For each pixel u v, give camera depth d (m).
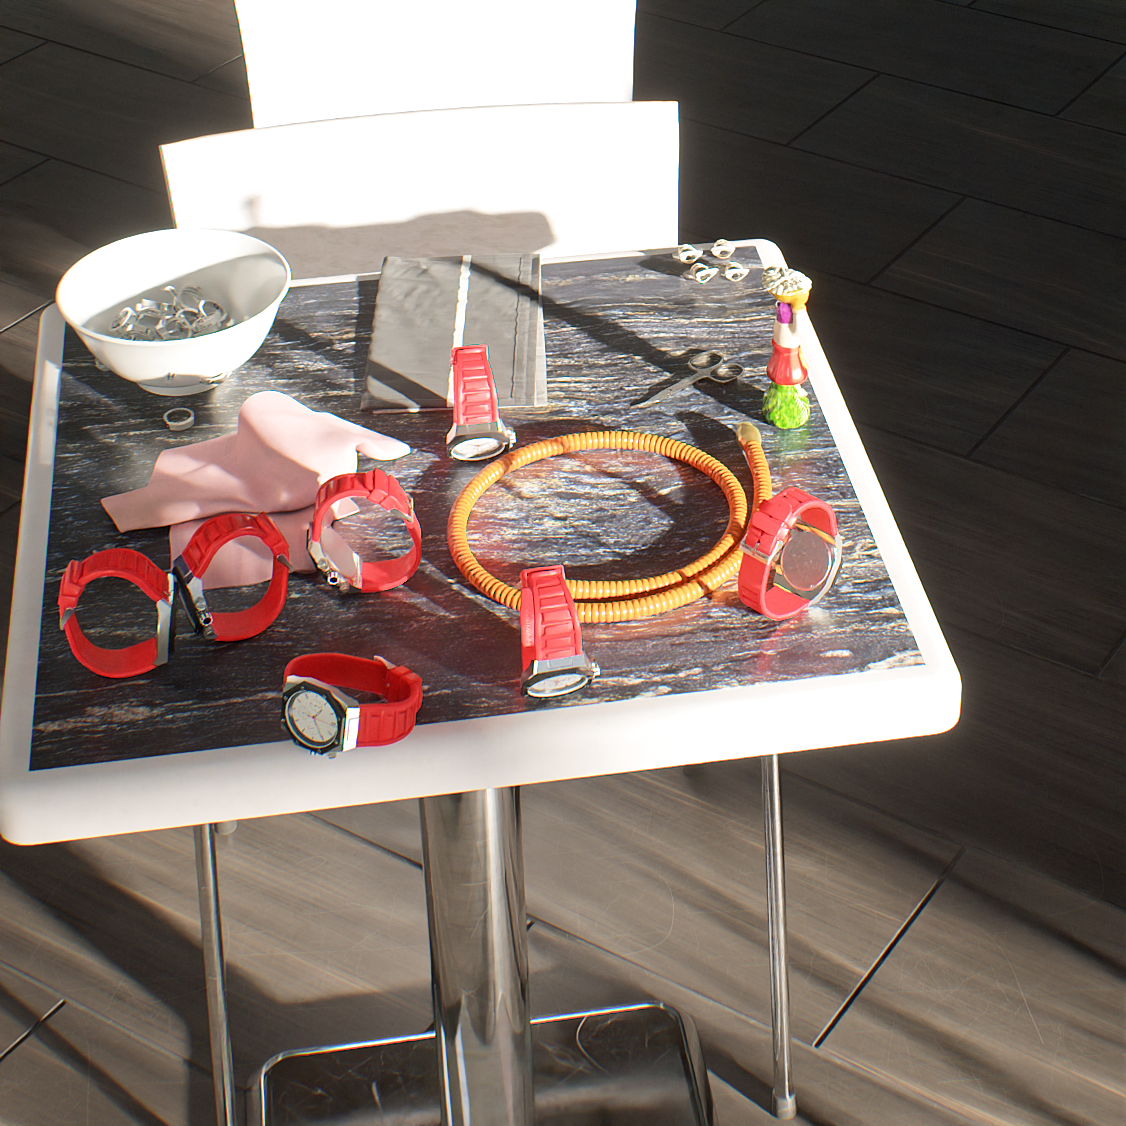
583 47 2.752
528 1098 2.019
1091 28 4.220
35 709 1.517
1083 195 3.697
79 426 1.789
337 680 1.529
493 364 1.855
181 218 2.145
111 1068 2.242
